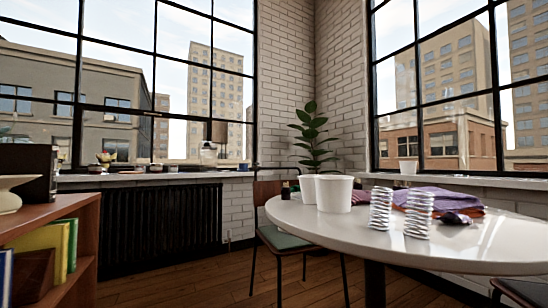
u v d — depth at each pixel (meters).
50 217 0.589
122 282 1.366
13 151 0.710
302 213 0.510
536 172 0.995
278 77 2.183
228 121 1.974
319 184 0.532
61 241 0.745
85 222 0.968
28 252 0.691
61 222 0.805
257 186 1.240
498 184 0.916
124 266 1.439
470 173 1.214
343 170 2.014
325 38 2.297
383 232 0.370
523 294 0.582
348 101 1.974
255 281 1.379
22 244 0.696
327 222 0.432
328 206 0.516
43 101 1.342
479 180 0.973
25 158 0.719
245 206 1.931
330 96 2.202
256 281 1.379
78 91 1.431
